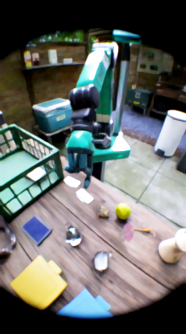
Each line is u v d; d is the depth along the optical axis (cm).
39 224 44.6
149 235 43.0
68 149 35.1
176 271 34.1
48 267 30.8
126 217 44.4
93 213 49.3
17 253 38.3
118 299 30.0
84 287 32.5
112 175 183.4
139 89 341.3
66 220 47.2
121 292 31.4
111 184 171.5
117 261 37.4
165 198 155.0
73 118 35.7
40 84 180.6
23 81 159.9
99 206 49.5
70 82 217.6
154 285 32.0
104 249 40.1
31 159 71.5
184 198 154.3
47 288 27.1
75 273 35.1
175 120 175.0
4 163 68.8
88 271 35.5
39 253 38.8
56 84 200.0
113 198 54.2
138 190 164.3
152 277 33.8
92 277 34.4
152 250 39.4
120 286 32.5
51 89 197.8
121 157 86.2
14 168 66.1
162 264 36.1
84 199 53.5
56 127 185.3
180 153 224.9
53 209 50.4
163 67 282.4
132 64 330.7
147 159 210.2
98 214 47.2
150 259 37.4
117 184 171.4
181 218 135.0
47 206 51.3
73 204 52.1
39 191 55.9
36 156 70.1
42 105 170.0
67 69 199.9
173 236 42.3
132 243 41.3
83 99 34.0
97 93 35.8
